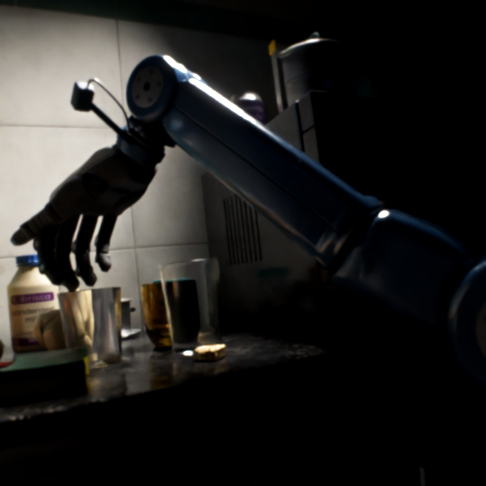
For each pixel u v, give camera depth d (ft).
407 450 1.474
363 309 1.510
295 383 1.306
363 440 1.398
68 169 2.558
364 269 1.098
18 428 0.913
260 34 3.260
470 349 0.926
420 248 1.015
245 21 3.215
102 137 2.665
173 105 1.456
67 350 1.303
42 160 2.500
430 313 1.012
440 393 1.570
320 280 1.570
